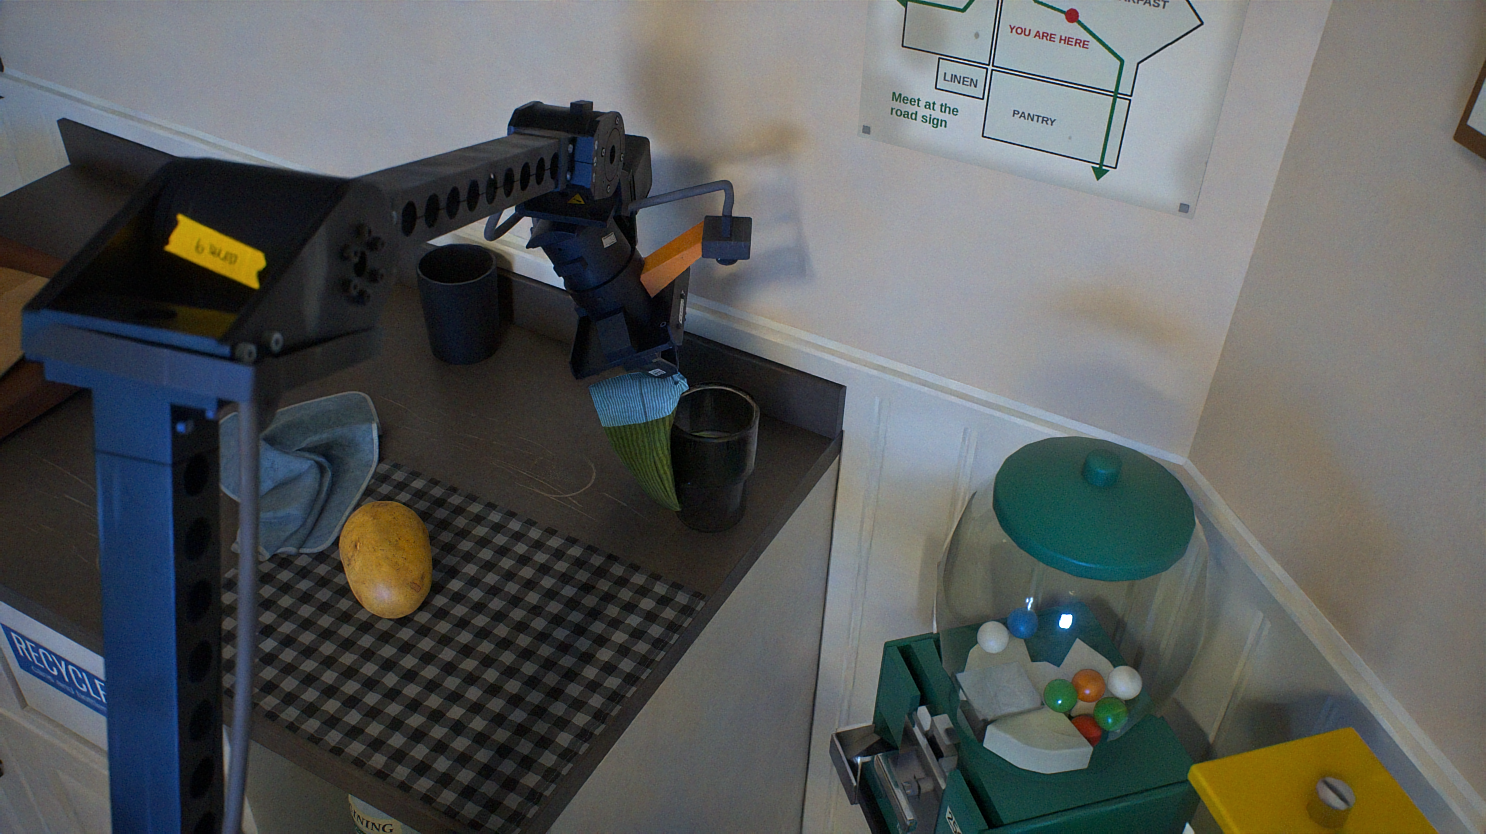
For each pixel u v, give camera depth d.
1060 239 1.056
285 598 1.077
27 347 0.480
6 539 1.122
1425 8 0.792
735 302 1.262
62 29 1.550
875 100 1.068
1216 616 1.092
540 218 0.949
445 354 1.337
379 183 0.641
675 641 1.055
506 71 1.248
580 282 0.981
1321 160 0.898
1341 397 0.913
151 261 0.531
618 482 1.206
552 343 1.378
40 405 1.229
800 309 1.227
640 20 1.142
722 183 0.940
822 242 1.174
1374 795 0.692
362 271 0.556
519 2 1.196
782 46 1.087
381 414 1.274
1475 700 0.835
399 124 1.357
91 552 1.113
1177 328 1.048
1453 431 0.820
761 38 1.092
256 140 1.484
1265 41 0.899
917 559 1.320
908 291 1.156
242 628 0.484
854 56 1.059
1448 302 0.808
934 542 1.296
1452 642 0.847
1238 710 1.081
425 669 1.022
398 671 1.020
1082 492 0.844
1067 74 0.977
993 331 1.135
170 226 0.527
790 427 1.279
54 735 1.315
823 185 1.140
